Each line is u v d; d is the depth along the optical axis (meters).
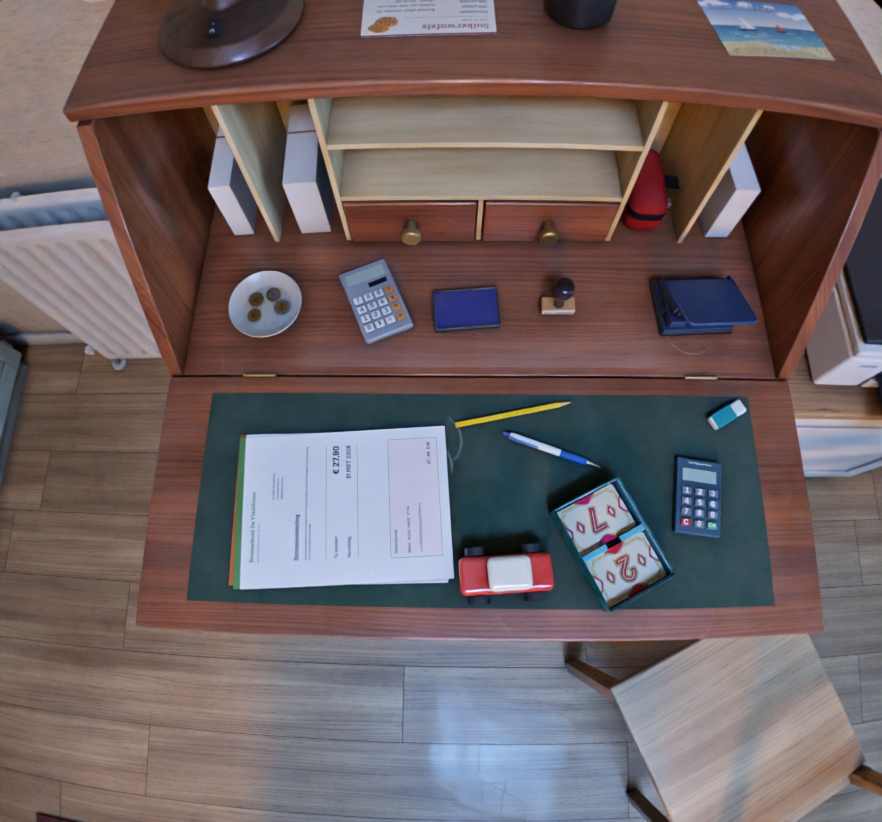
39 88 0.756
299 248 0.844
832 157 0.607
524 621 0.676
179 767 1.299
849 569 1.398
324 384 0.776
